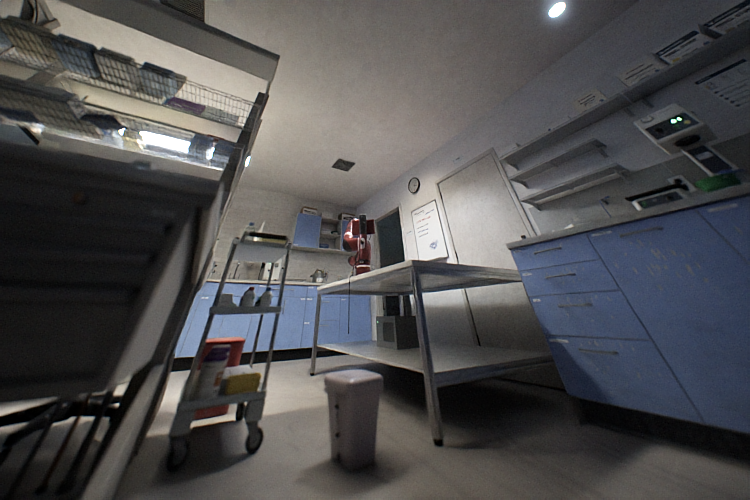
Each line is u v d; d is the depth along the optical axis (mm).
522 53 2324
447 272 1563
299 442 1055
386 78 2542
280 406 1486
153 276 575
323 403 1522
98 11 1294
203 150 1850
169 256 611
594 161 1888
